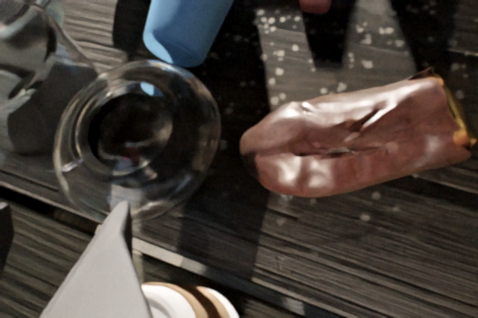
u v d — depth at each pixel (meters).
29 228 0.341
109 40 0.391
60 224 0.337
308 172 0.262
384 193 0.297
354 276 0.283
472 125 0.301
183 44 0.320
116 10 0.402
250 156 0.268
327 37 0.348
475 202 0.300
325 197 0.304
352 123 0.256
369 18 0.347
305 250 0.294
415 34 0.334
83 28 0.403
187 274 0.305
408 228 0.286
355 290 0.280
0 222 0.141
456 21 0.331
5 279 0.330
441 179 0.293
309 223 0.300
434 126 0.251
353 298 0.278
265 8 0.370
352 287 0.280
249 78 0.349
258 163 0.267
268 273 0.294
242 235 0.306
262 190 0.315
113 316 0.079
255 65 0.352
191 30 0.320
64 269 0.324
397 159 0.261
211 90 0.352
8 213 0.146
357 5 0.353
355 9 0.352
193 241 0.312
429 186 0.303
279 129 0.263
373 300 0.275
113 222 0.125
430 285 0.272
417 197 0.292
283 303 0.671
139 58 0.378
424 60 0.325
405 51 0.331
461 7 0.334
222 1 0.337
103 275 0.095
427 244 0.281
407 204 0.292
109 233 0.118
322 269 0.288
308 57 0.345
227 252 0.304
